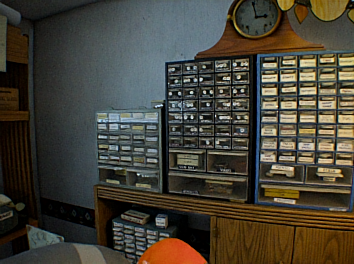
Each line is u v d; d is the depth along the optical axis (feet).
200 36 3.534
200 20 3.513
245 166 2.981
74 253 0.876
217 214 2.623
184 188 3.049
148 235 3.164
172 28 3.691
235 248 2.575
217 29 3.430
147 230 3.135
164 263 1.221
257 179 2.511
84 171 4.603
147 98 3.949
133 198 3.031
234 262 2.590
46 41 4.769
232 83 2.554
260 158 2.669
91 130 4.453
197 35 3.550
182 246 1.340
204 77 2.878
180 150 3.259
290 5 1.955
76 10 4.403
